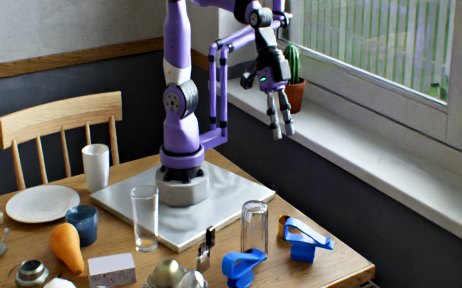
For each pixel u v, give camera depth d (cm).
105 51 249.2
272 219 171.4
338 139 187.2
